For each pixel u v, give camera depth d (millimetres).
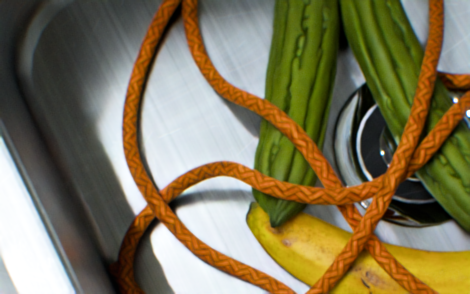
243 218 658
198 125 669
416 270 616
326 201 602
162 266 651
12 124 527
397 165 603
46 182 552
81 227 627
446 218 658
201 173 633
